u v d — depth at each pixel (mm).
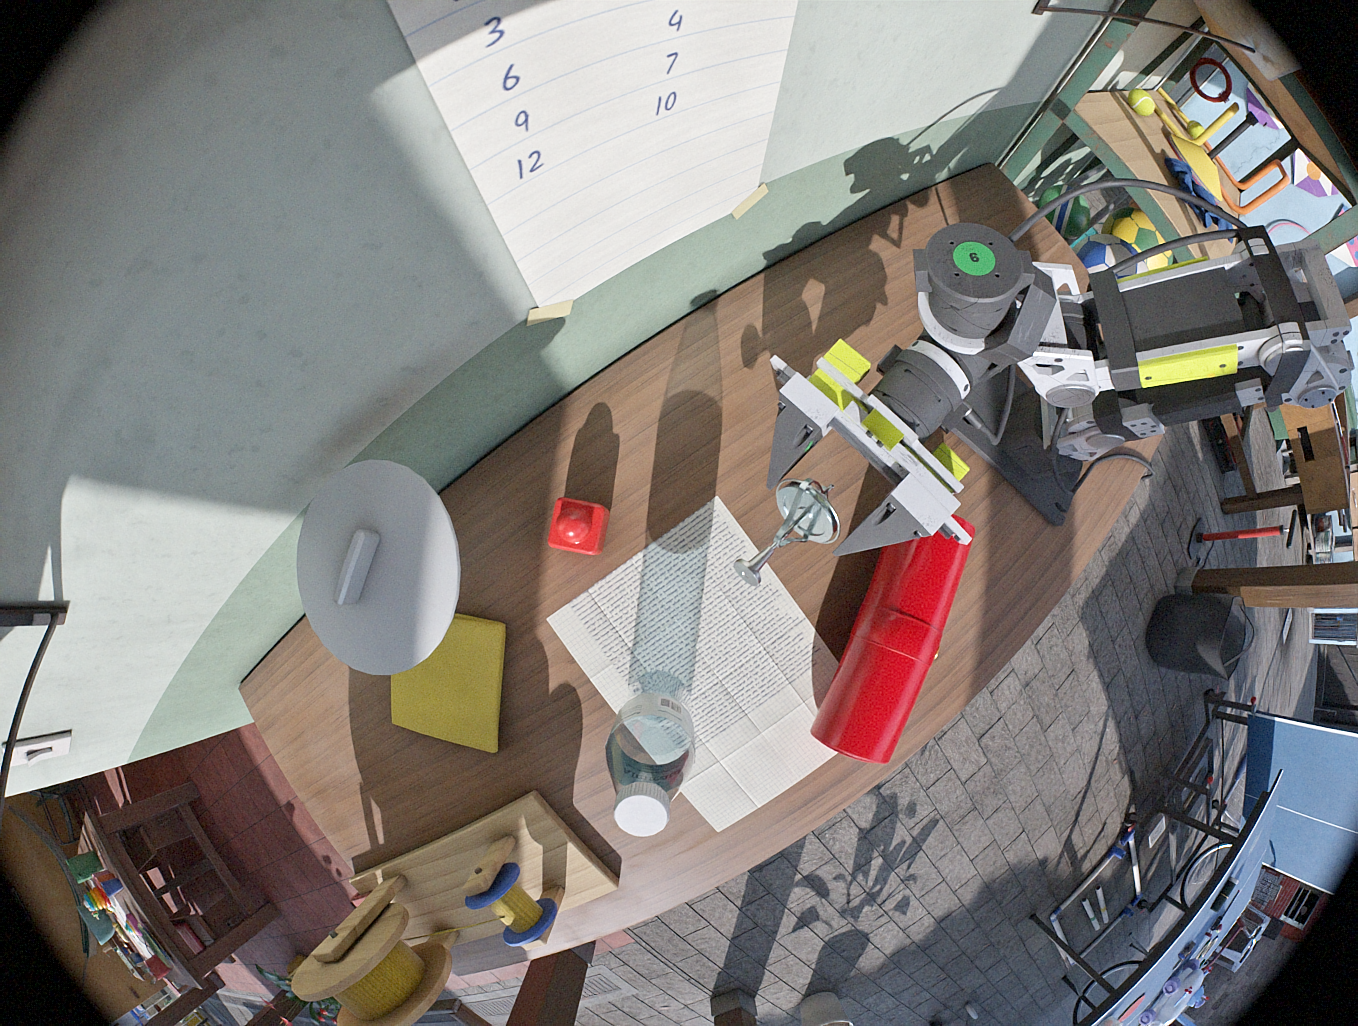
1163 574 1180
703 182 275
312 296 162
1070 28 178
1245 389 133
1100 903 957
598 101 167
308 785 404
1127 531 1206
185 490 173
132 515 141
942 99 289
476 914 368
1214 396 162
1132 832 996
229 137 68
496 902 295
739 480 441
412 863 377
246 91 59
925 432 286
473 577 433
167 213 69
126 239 59
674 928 1086
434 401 315
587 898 373
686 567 432
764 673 419
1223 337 118
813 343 456
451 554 217
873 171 383
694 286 421
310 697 418
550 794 407
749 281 465
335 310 180
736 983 1042
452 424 361
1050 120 368
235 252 109
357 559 202
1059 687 1153
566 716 417
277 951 989
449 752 412
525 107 148
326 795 403
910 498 286
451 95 121
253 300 135
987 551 428
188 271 95
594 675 421
